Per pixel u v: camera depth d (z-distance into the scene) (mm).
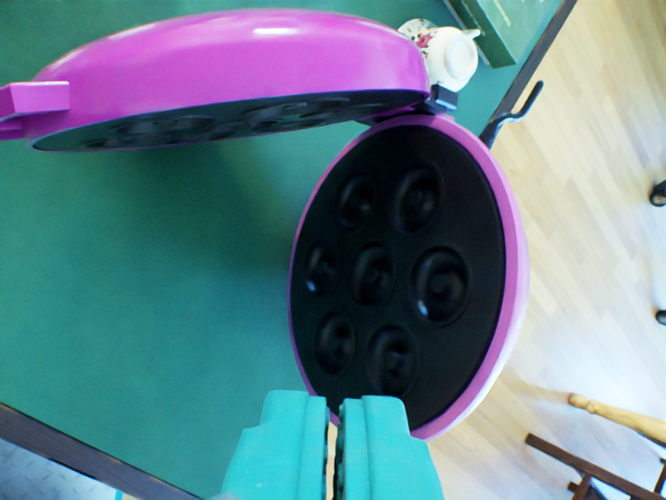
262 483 70
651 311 2561
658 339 2645
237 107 242
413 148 381
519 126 1811
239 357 481
